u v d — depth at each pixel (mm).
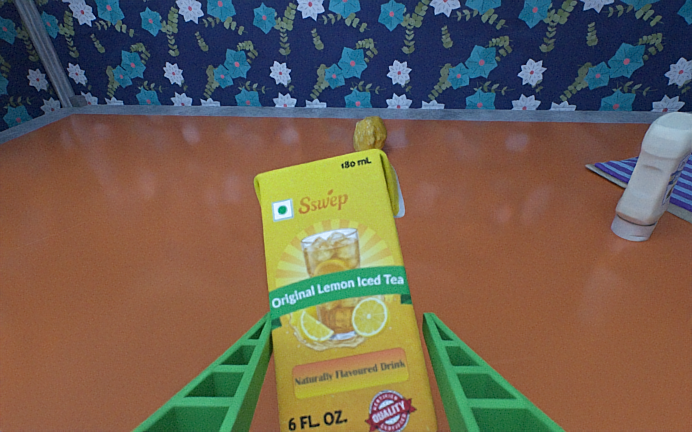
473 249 464
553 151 687
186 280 439
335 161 152
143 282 439
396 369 125
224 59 940
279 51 906
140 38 948
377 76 899
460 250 463
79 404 316
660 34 758
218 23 895
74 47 992
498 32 805
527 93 862
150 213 567
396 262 136
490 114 868
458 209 540
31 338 377
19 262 481
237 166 691
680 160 393
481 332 360
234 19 884
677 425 282
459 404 100
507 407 99
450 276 426
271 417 300
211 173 671
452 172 635
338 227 143
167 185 640
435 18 811
